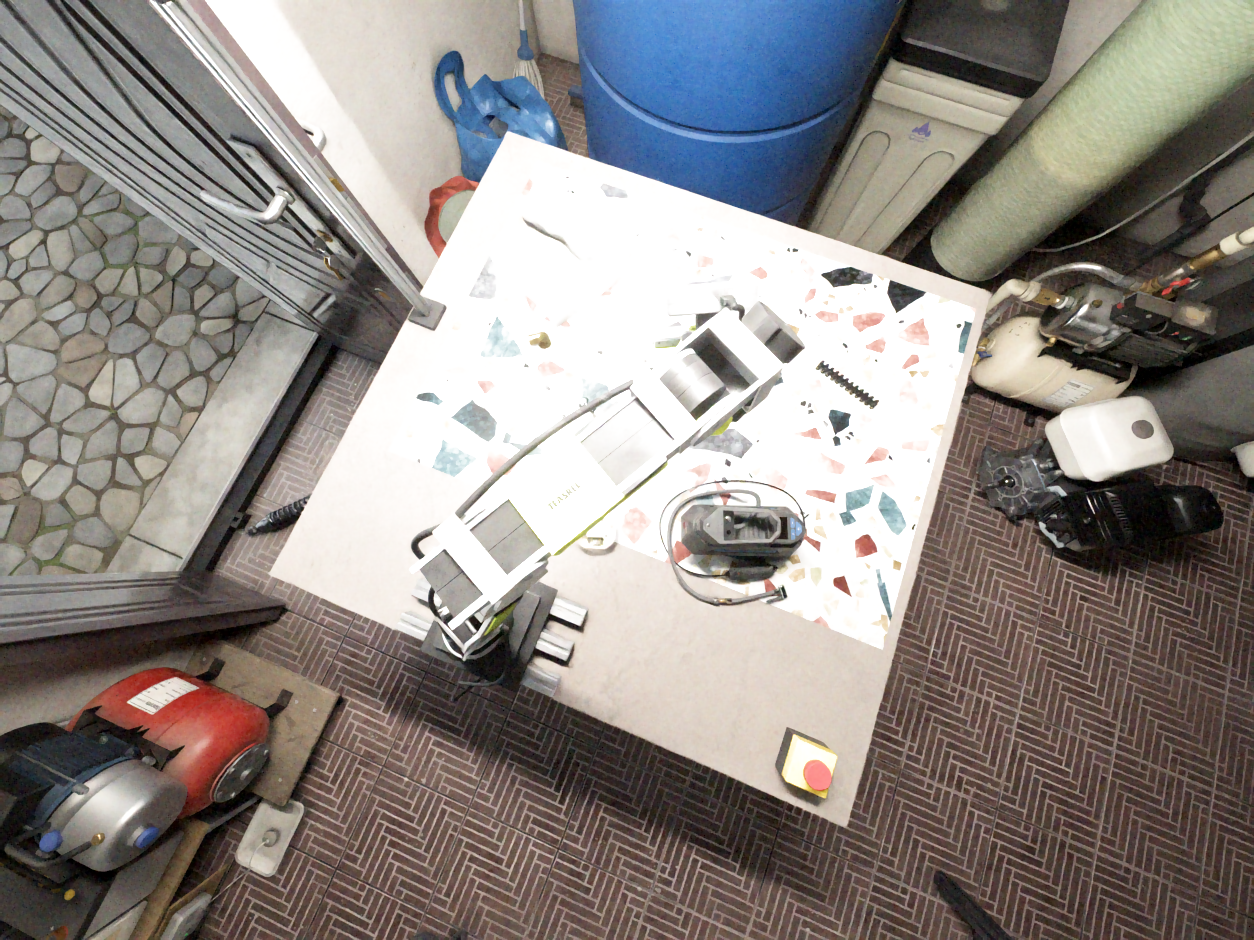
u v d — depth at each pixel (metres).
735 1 0.768
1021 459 1.466
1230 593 1.579
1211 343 1.386
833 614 0.767
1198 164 1.552
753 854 1.434
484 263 0.906
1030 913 1.398
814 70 0.893
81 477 1.691
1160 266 1.829
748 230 0.916
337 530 0.804
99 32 0.519
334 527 0.805
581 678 0.753
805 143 1.077
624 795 1.470
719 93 0.919
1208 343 1.393
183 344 1.796
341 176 1.082
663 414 0.343
